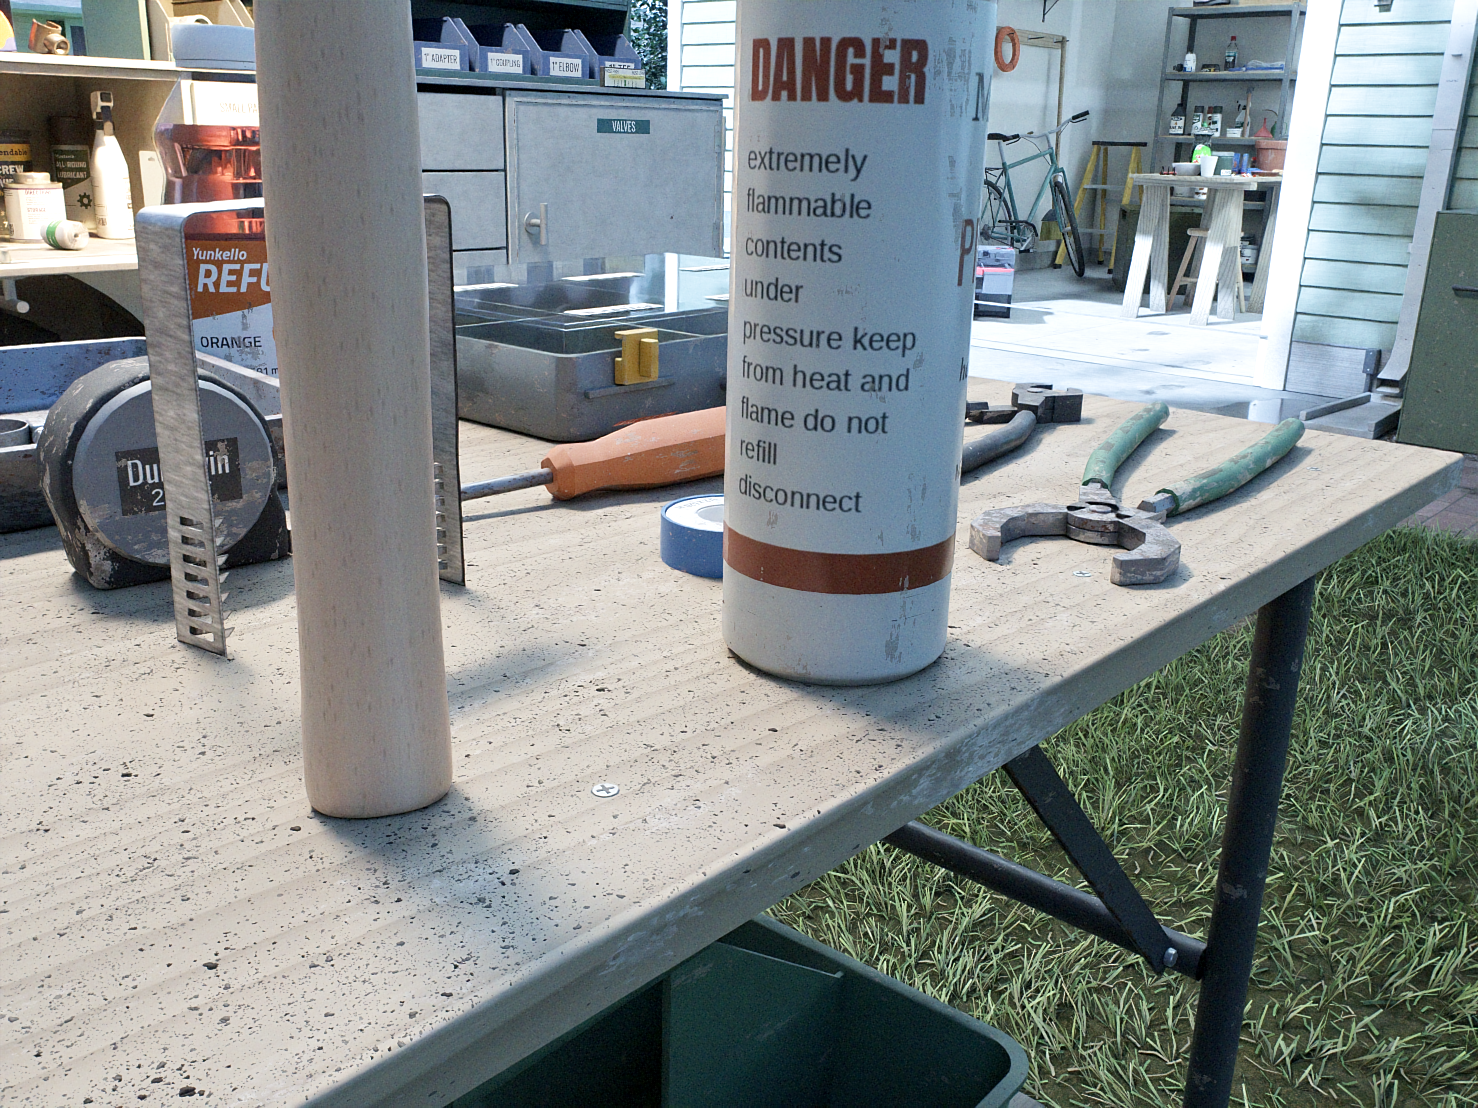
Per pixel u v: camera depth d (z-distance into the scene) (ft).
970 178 1.163
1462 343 13.343
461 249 8.825
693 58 22.146
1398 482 2.109
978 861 2.749
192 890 0.907
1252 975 4.841
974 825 5.857
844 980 2.724
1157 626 1.460
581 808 1.030
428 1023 0.779
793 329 1.171
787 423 1.197
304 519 0.935
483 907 0.896
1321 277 16.157
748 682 1.274
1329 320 16.226
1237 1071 4.398
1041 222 31.394
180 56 2.262
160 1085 0.723
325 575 0.943
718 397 2.449
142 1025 0.771
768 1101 2.588
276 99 0.850
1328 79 15.600
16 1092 0.715
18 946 0.841
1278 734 2.254
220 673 1.262
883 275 1.143
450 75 8.930
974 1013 4.514
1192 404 15.666
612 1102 2.847
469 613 1.435
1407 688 7.516
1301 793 6.153
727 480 1.289
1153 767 6.525
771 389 1.199
